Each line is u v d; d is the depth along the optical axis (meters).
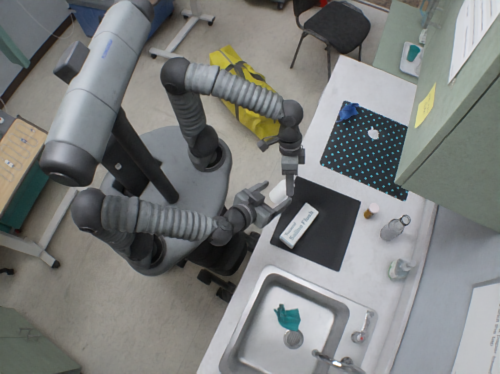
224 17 2.947
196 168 1.133
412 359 0.810
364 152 1.304
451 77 0.465
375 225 1.187
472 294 0.643
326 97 1.419
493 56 0.318
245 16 2.939
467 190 0.554
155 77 2.681
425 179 0.597
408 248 1.145
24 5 2.454
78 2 2.251
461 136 0.449
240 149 2.367
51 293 1.995
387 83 1.445
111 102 0.495
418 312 0.920
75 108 0.438
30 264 2.079
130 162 0.991
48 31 2.641
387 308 1.066
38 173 2.063
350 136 1.335
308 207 1.175
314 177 1.272
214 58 2.304
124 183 1.041
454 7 0.580
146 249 0.903
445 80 0.511
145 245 0.899
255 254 1.166
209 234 0.723
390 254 1.141
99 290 2.003
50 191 2.304
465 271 0.739
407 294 1.016
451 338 0.666
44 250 2.119
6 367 1.186
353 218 1.197
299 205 1.227
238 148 2.370
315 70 2.634
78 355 1.833
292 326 1.208
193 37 2.853
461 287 0.726
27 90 2.752
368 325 1.046
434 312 0.815
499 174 0.468
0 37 2.096
